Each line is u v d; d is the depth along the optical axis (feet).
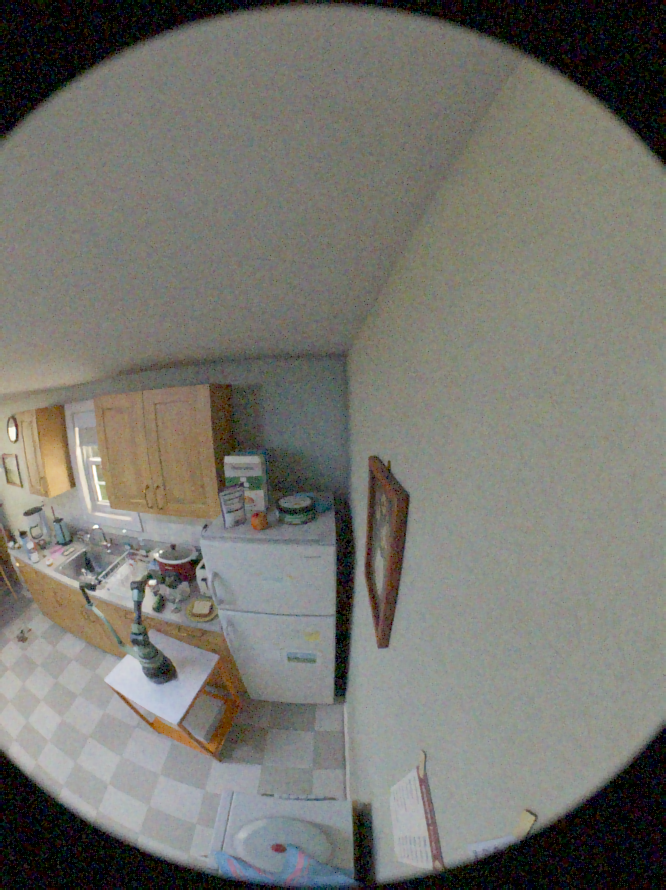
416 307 0.981
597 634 0.170
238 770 2.373
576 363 0.272
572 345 0.273
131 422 4.106
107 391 5.029
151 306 1.498
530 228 0.280
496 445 0.522
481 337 0.547
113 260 0.791
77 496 5.563
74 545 5.232
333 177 0.551
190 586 4.673
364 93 0.212
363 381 2.691
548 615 0.289
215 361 4.780
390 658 1.290
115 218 0.525
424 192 0.579
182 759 2.292
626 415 0.187
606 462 0.226
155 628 3.932
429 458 0.952
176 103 0.168
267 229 0.849
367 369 2.395
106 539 5.346
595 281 0.191
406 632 1.072
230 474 4.098
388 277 1.354
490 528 0.531
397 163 0.461
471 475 0.638
